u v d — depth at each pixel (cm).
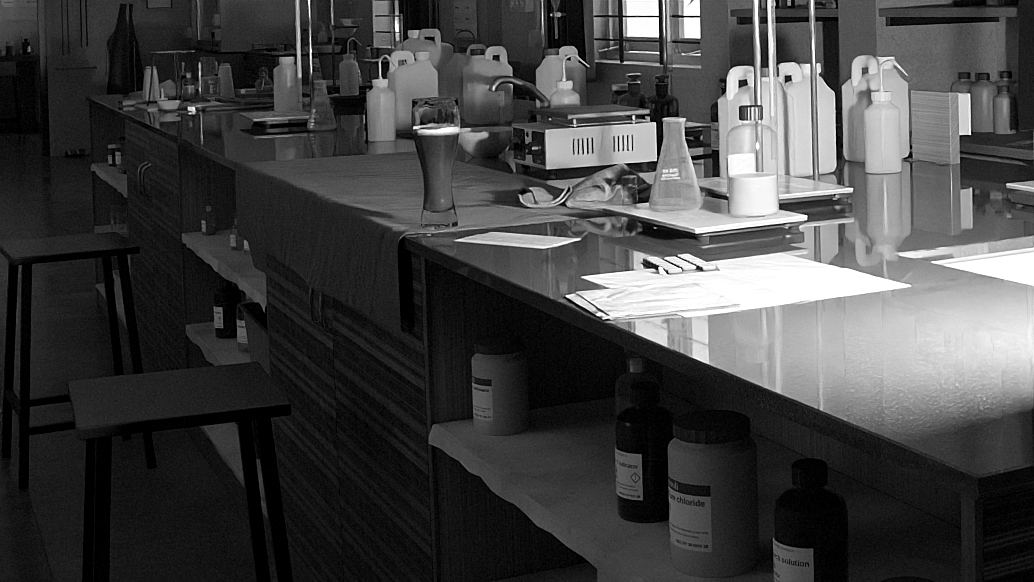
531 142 330.3
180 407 250.1
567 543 193.7
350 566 290.1
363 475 279.0
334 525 299.8
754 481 177.6
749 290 194.2
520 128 341.0
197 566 346.8
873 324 173.0
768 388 146.1
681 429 176.7
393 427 260.6
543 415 246.3
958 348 160.0
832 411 137.3
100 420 242.2
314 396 310.1
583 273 210.2
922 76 576.6
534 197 279.0
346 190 308.0
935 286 194.0
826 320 175.9
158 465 425.5
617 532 190.6
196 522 377.3
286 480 336.7
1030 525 122.5
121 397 256.8
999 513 121.0
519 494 208.6
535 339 250.9
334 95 584.7
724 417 180.0
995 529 120.8
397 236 248.9
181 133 455.1
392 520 263.4
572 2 778.7
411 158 368.5
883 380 147.8
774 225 242.0
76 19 1351.7
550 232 247.8
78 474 417.0
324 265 288.6
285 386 333.6
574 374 254.1
